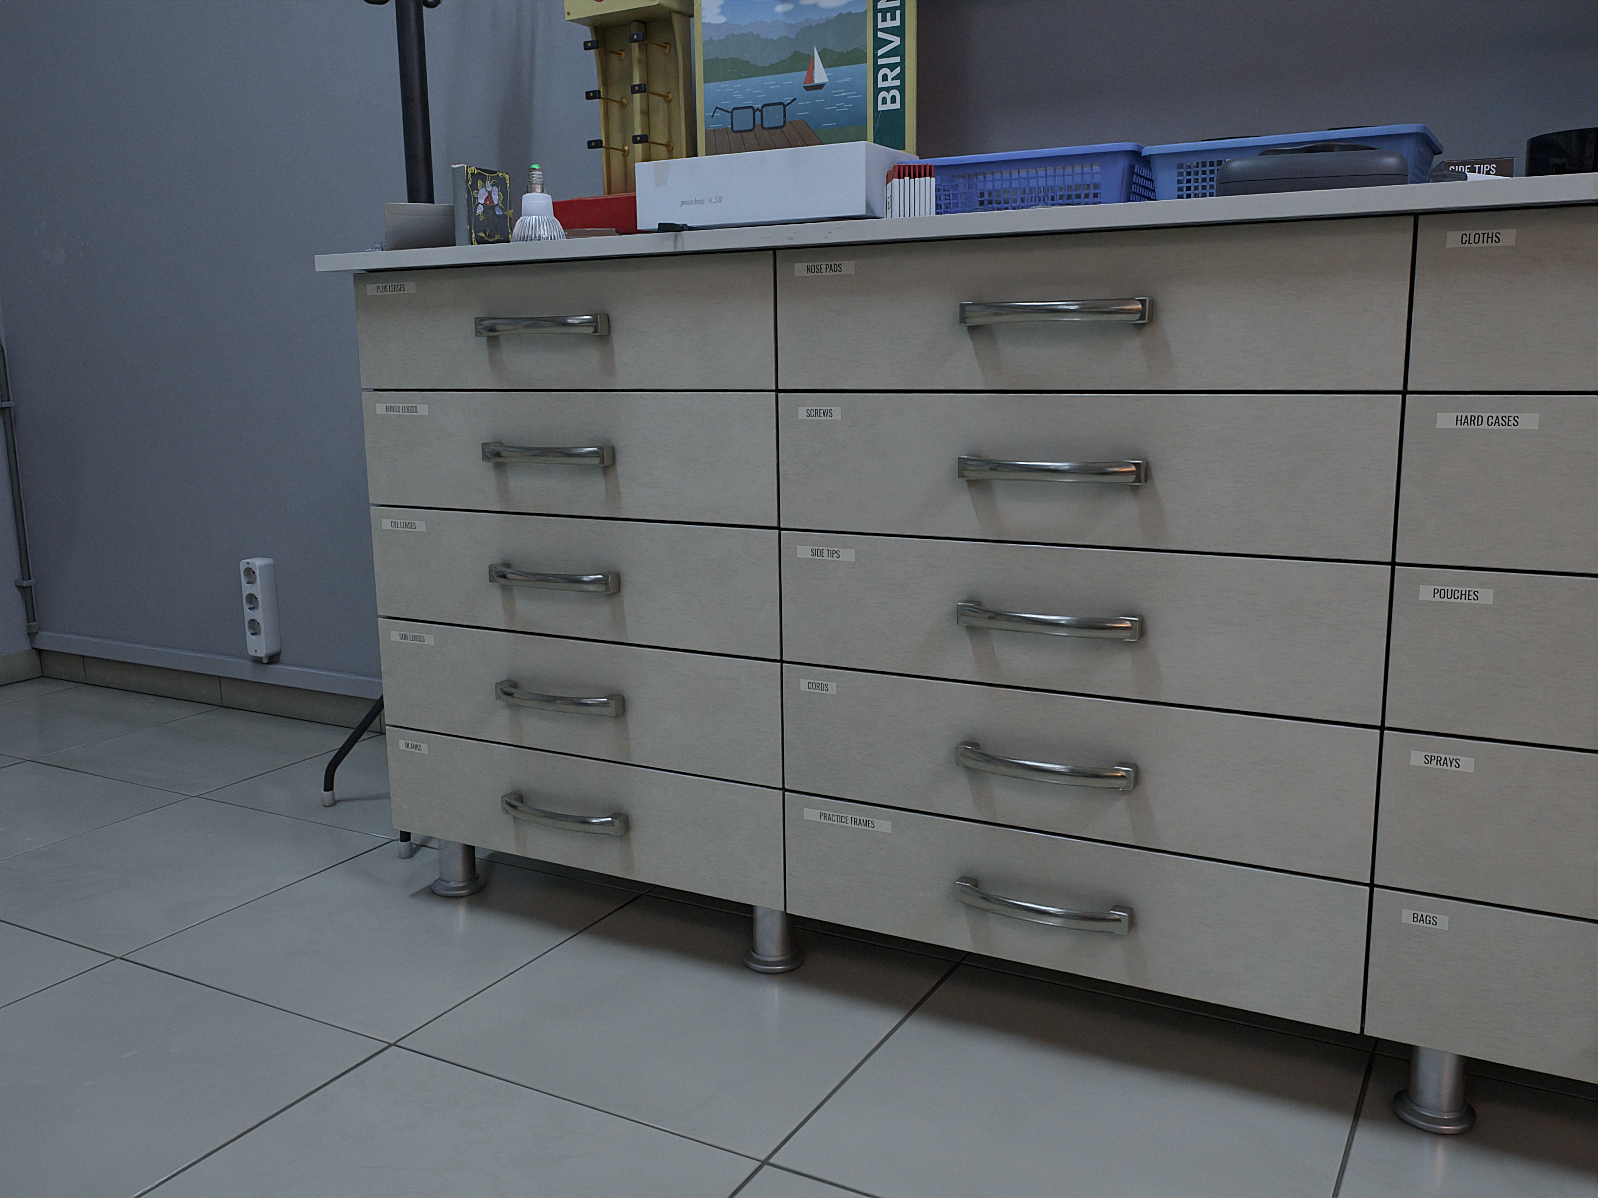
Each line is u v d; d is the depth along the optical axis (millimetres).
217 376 2706
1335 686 1193
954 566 1349
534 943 1686
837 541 1408
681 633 1524
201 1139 1272
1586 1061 1144
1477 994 1177
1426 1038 1204
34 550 3098
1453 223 1090
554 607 1606
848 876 1469
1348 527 1166
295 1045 1444
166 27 2614
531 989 1564
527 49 2218
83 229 2831
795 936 1696
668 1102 1324
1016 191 1866
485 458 1595
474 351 1601
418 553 1698
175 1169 1225
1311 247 1144
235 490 2736
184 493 2813
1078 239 1237
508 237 1664
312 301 2546
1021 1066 1382
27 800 2265
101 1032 1477
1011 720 1347
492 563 1642
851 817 1455
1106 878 1326
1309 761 1214
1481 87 1581
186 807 2217
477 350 1599
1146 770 1288
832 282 1363
